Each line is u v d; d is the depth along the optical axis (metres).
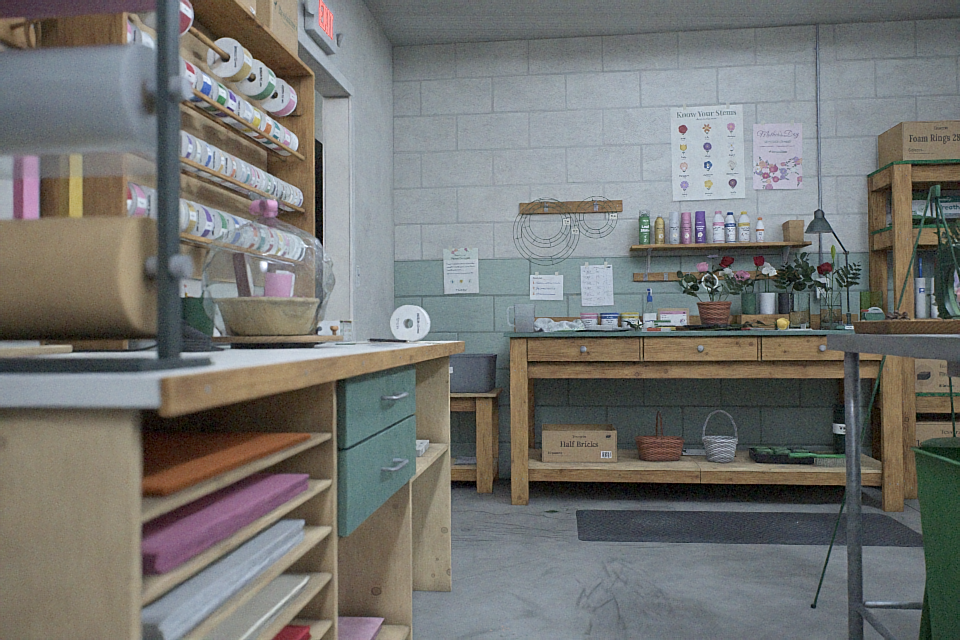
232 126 2.644
